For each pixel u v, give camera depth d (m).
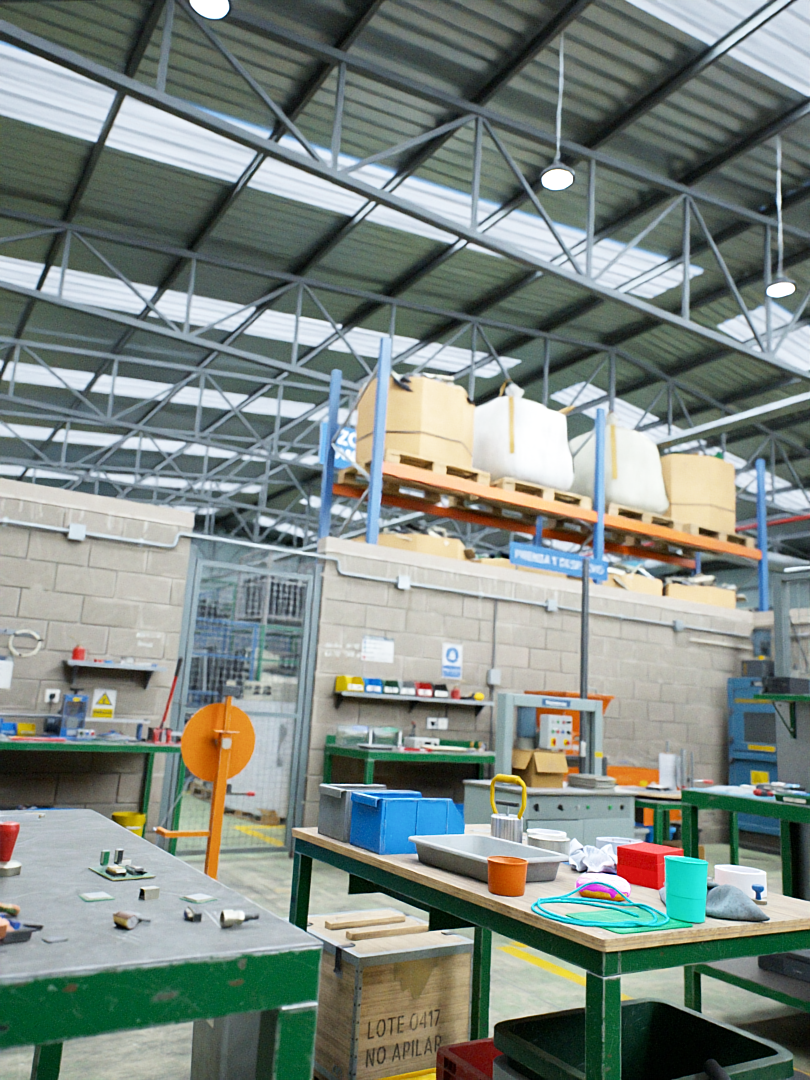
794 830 3.988
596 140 9.079
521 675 7.884
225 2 5.513
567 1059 1.751
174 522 6.310
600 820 5.025
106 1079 2.622
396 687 6.879
